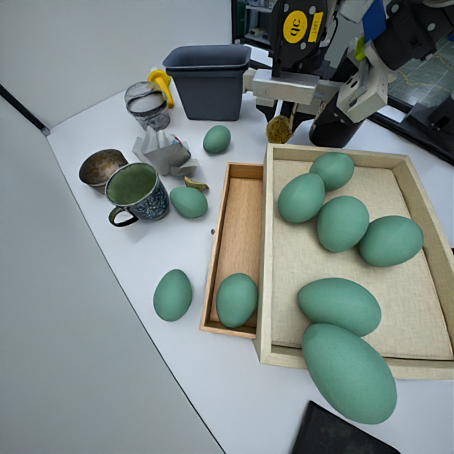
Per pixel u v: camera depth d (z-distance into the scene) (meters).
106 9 0.404
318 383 0.111
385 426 0.181
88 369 0.133
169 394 0.188
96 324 0.177
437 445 0.165
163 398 0.176
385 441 0.174
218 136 0.352
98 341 0.163
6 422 0.071
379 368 0.099
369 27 0.152
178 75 0.346
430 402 0.186
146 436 0.129
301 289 0.175
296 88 0.198
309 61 0.212
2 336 0.098
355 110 0.174
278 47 0.168
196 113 0.442
